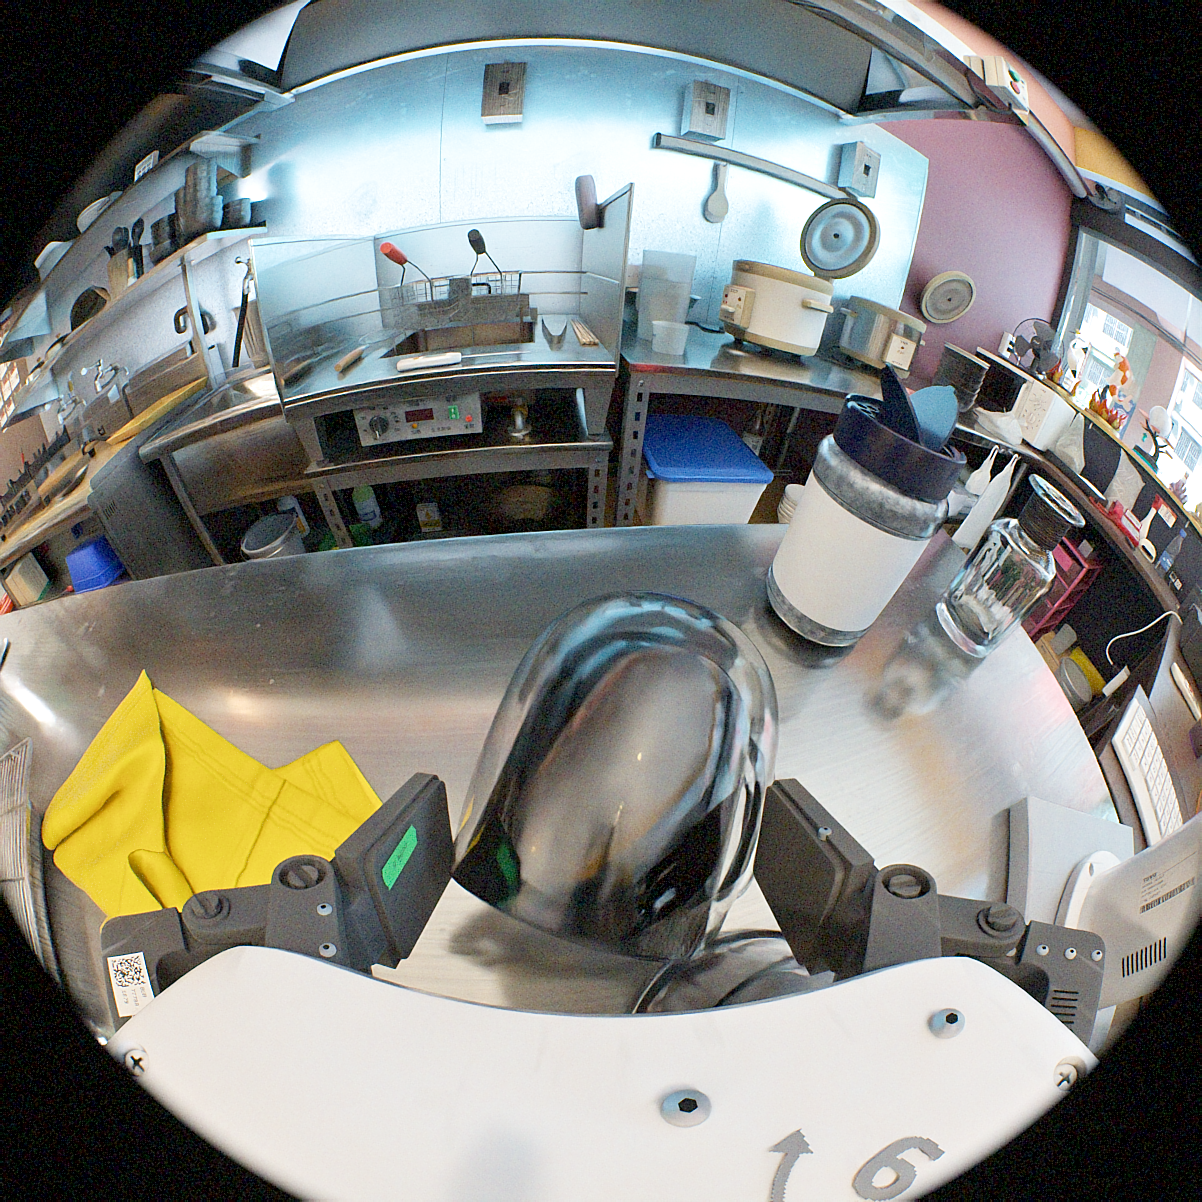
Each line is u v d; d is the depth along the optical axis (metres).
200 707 0.148
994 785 0.147
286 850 0.111
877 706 0.187
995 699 0.188
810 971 0.052
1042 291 0.784
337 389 0.516
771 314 0.731
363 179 0.548
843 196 0.695
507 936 0.110
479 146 0.570
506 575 0.237
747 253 0.893
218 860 0.095
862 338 0.929
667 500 0.878
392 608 0.212
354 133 0.421
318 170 0.469
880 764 0.163
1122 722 0.149
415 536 1.180
